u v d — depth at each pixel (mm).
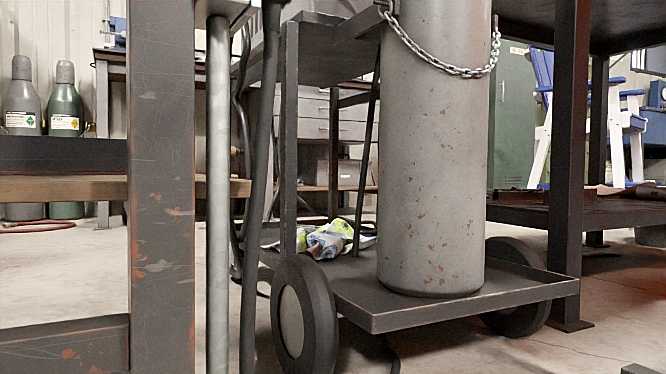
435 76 637
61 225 2321
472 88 647
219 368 407
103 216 2206
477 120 656
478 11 647
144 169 348
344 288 713
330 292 603
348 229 1074
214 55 395
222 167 401
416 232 654
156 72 349
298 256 653
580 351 800
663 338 867
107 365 360
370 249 1052
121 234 2052
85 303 1037
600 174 1874
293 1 911
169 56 353
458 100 640
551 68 3049
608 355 784
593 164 1889
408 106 654
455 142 642
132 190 345
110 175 585
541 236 2158
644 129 2716
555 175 928
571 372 717
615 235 2223
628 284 1273
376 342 829
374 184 3588
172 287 362
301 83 1379
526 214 1000
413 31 647
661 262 1584
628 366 675
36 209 2468
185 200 364
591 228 947
